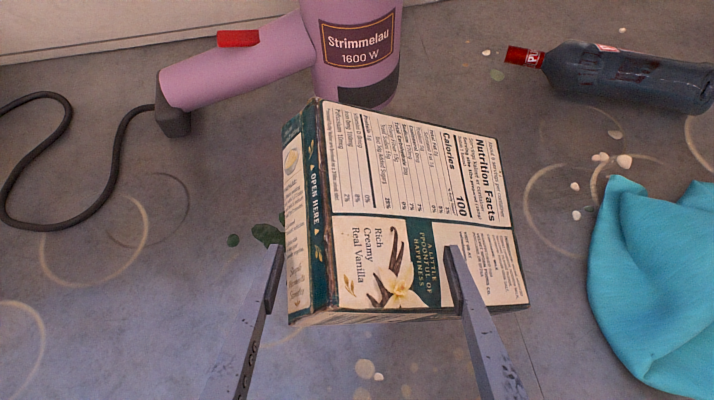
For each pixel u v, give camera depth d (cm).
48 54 44.1
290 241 19.1
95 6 40.7
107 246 35.1
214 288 33.1
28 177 38.4
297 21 33.9
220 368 13.3
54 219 36.4
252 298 15.9
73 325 32.3
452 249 18.4
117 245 35.1
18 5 39.6
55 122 41.0
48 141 39.4
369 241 17.6
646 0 45.2
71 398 30.0
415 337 30.9
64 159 39.1
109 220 36.1
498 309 20.5
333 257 16.8
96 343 31.6
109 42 44.0
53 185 37.9
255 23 44.8
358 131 19.1
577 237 33.8
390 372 29.9
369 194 18.3
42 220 36.4
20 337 32.1
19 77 43.8
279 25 34.5
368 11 30.4
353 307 16.5
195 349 31.2
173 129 38.4
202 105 37.9
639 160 36.7
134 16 42.1
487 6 45.8
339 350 30.7
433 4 46.3
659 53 41.9
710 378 28.3
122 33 43.4
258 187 37.0
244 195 36.7
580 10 44.9
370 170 18.7
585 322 30.9
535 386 29.2
